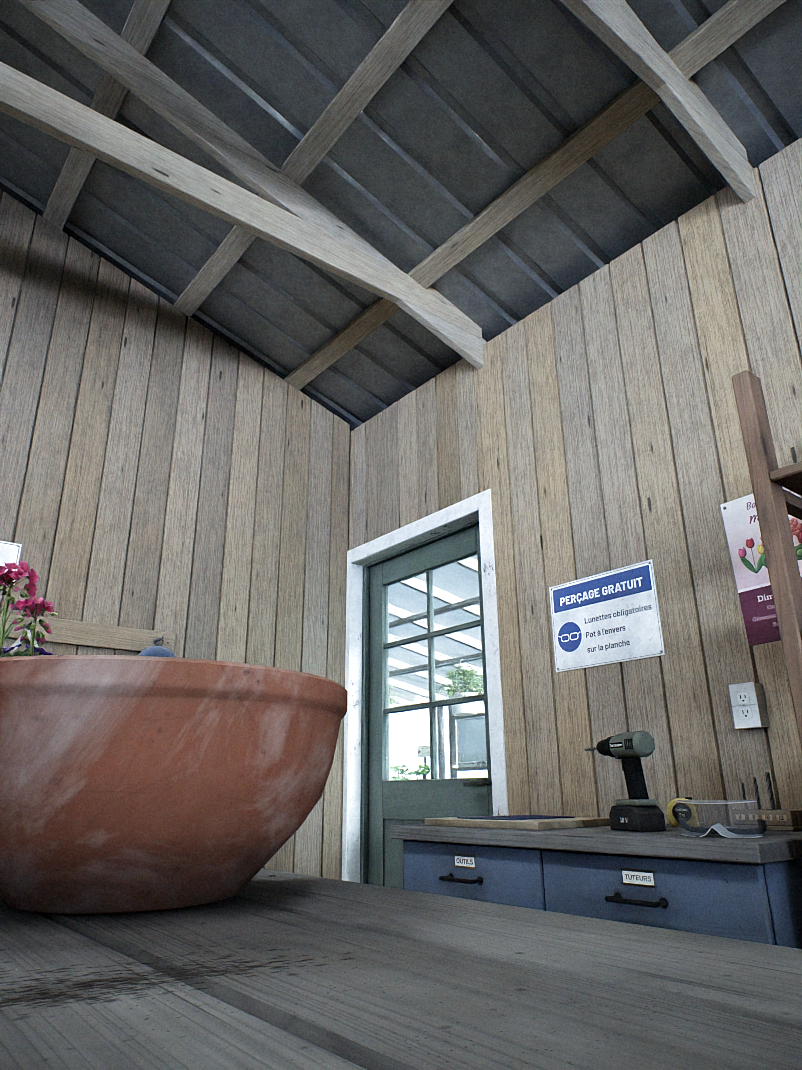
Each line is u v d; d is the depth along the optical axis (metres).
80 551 2.862
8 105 2.081
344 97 2.412
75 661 0.437
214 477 3.326
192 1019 0.249
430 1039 0.227
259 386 3.626
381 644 3.468
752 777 1.905
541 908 1.690
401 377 3.608
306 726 0.513
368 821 3.272
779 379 2.070
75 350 3.078
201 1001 0.271
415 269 2.969
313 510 3.624
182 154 2.779
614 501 2.439
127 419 3.139
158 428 3.219
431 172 2.637
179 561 3.109
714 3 2.004
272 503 3.484
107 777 0.432
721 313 2.263
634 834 1.582
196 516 3.227
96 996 0.277
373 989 0.285
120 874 0.452
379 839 3.187
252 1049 0.220
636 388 2.464
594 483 2.523
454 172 2.598
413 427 3.459
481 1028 0.237
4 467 2.772
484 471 2.991
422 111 2.436
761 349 2.133
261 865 0.534
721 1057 0.209
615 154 2.417
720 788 1.965
